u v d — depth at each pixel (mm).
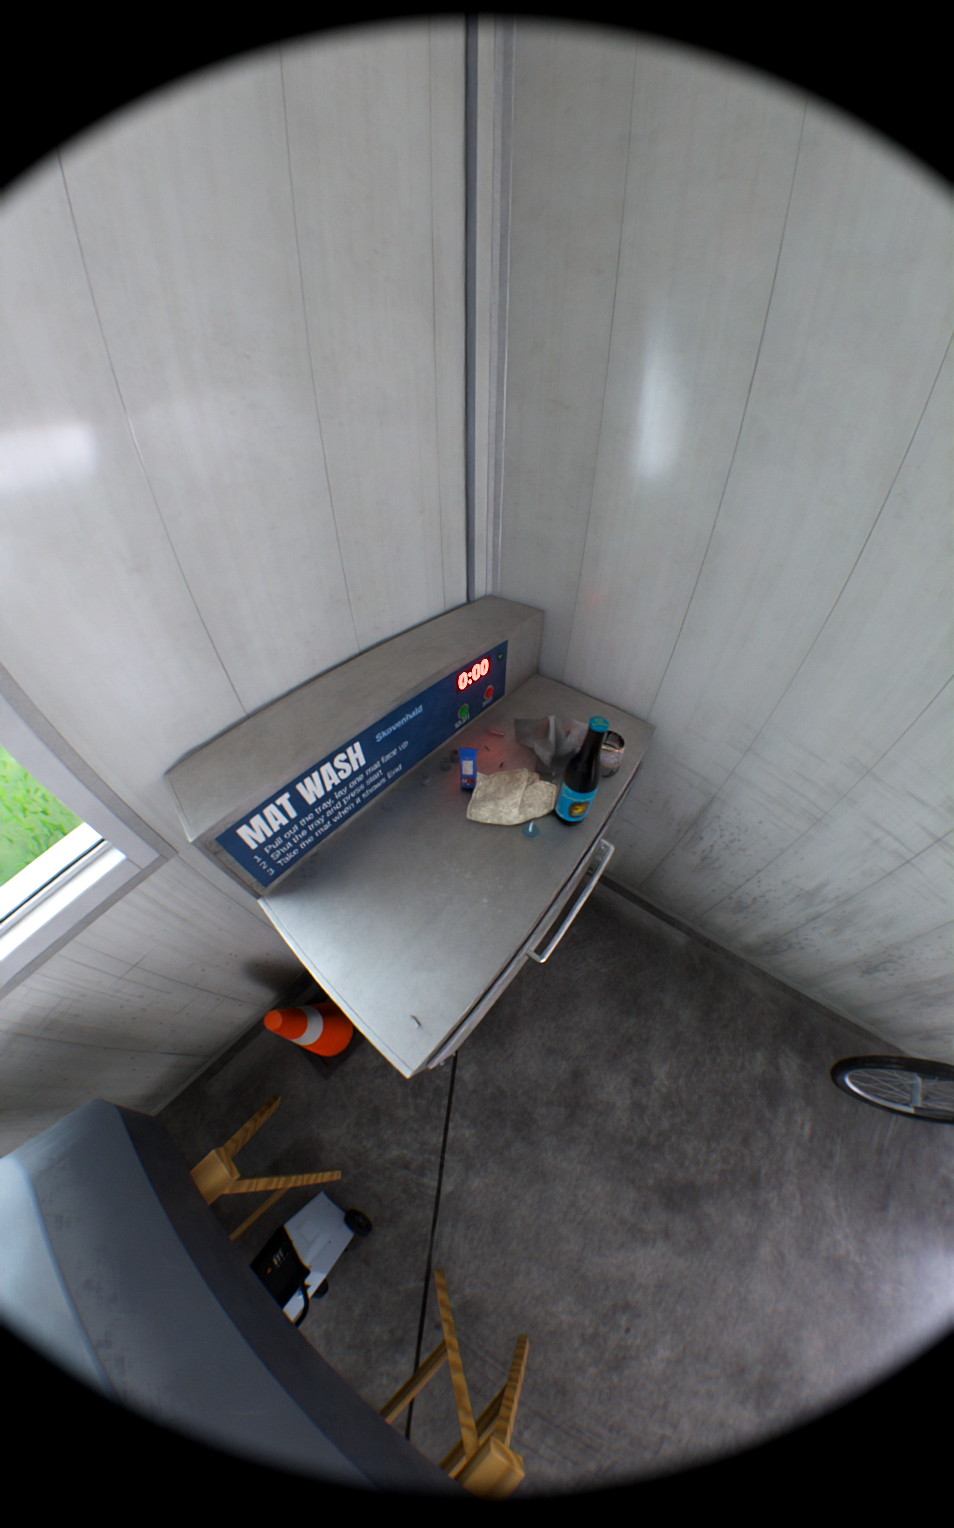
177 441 308
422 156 207
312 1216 542
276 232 205
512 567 982
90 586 313
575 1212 656
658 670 879
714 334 354
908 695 470
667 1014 1114
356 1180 717
